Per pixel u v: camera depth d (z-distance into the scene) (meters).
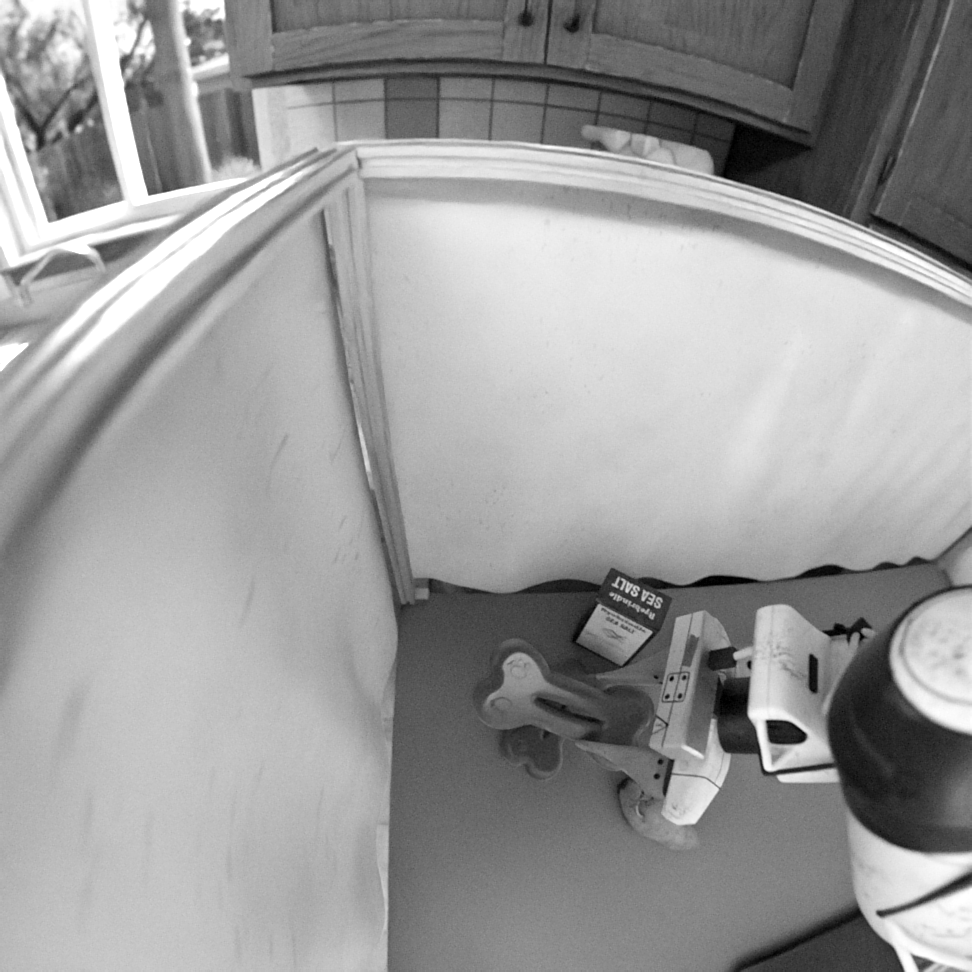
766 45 0.378
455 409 0.397
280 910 0.154
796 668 0.183
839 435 0.440
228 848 0.132
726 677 0.265
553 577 0.659
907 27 0.245
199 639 0.136
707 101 0.472
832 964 0.268
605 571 0.636
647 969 0.317
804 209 0.226
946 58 0.239
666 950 0.331
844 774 0.098
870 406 0.401
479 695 0.324
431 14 0.387
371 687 0.469
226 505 0.158
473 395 0.385
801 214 0.228
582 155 0.214
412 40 0.408
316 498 0.289
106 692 0.089
